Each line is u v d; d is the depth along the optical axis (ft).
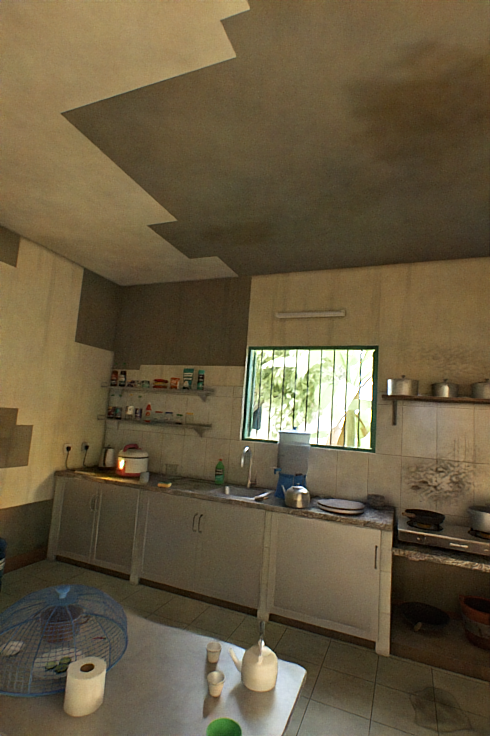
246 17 4.455
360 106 5.584
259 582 9.081
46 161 7.363
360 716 6.254
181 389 12.117
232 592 9.319
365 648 8.178
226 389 12.275
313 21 4.447
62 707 3.794
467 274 10.128
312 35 4.609
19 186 8.283
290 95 5.480
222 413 12.215
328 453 10.819
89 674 3.817
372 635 8.049
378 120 5.816
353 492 10.433
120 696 3.993
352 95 5.408
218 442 12.132
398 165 6.780
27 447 11.047
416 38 4.558
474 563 7.523
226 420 12.130
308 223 8.975
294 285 11.915
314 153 6.627
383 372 10.588
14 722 3.577
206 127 6.203
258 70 5.122
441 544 8.139
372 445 10.553
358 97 5.434
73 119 6.233
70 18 4.610
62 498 11.667
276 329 11.943
